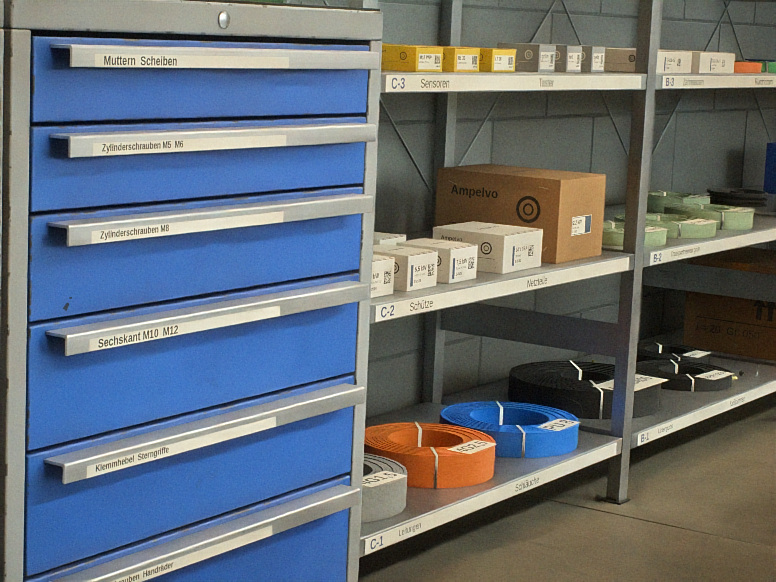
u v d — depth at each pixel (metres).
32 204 1.941
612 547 3.271
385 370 3.709
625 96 4.504
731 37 5.029
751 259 4.610
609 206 4.429
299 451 2.430
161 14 2.080
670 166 4.789
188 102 2.141
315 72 2.352
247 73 2.230
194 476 2.241
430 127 3.739
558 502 3.565
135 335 2.060
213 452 2.268
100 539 2.105
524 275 3.120
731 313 4.548
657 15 3.443
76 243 1.958
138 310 2.111
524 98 4.064
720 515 3.525
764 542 3.350
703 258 4.588
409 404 3.807
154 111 2.091
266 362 2.340
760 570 3.172
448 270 2.968
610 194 4.502
